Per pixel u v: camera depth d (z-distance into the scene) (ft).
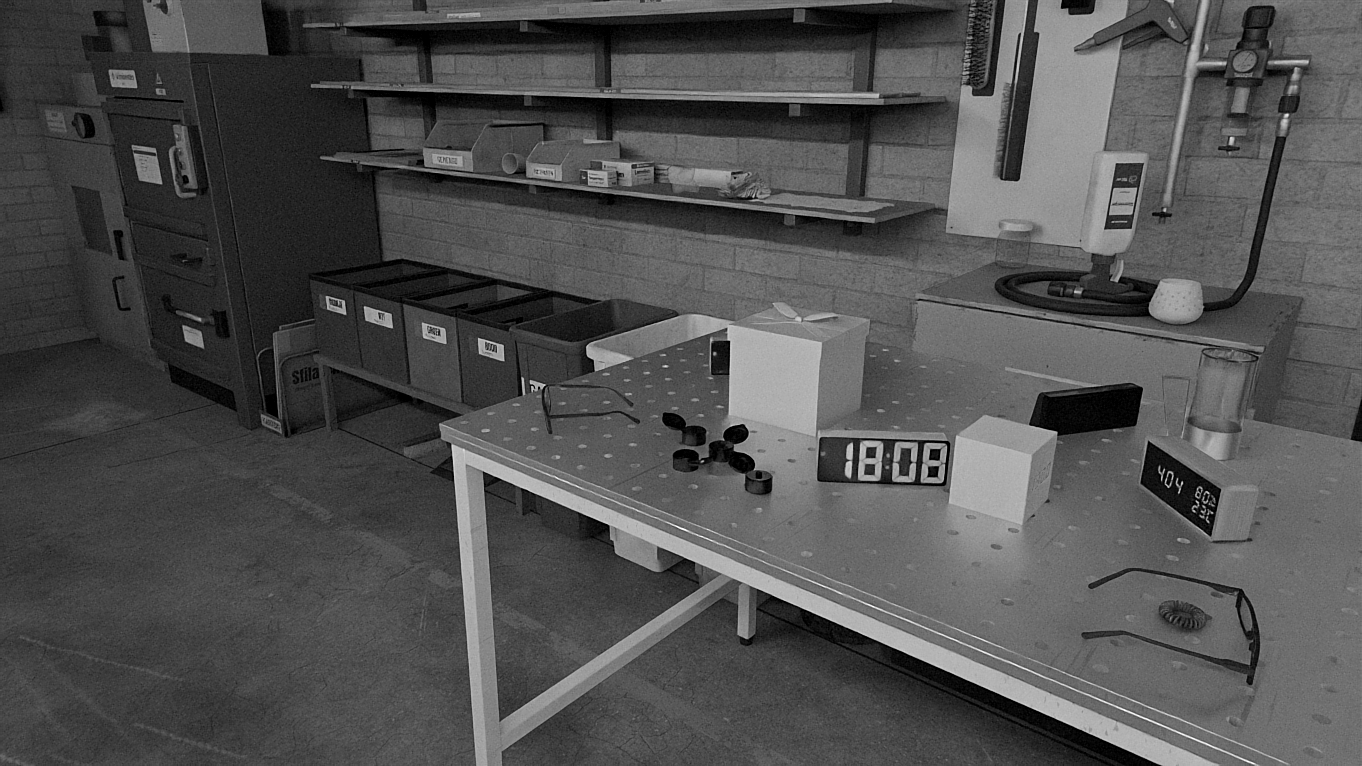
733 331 4.382
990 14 6.319
